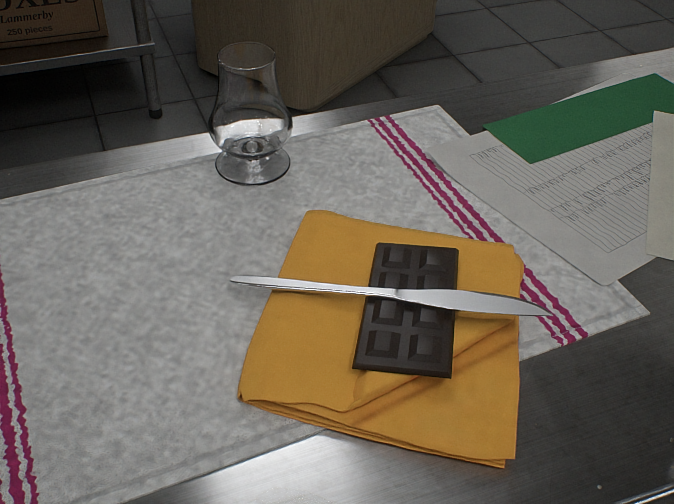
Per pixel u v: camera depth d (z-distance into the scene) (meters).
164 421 0.470
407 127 0.730
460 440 0.456
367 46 2.333
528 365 0.513
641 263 0.592
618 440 0.470
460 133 0.724
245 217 0.622
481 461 0.452
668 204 0.649
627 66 0.837
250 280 0.545
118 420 0.470
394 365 0.478
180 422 0.470
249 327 0.531
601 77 0.817
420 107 0.762
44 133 2.147
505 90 0.792
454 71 2.472
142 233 0.604
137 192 0.644
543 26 2.738
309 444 0.463
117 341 0.518
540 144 0.715
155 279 0.565
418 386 0.487
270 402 0.477
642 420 0.481
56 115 2.219
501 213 0.632
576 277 0.576
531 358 0.518
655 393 0.498
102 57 2.030
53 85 2.348
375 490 0.440
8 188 0.648
